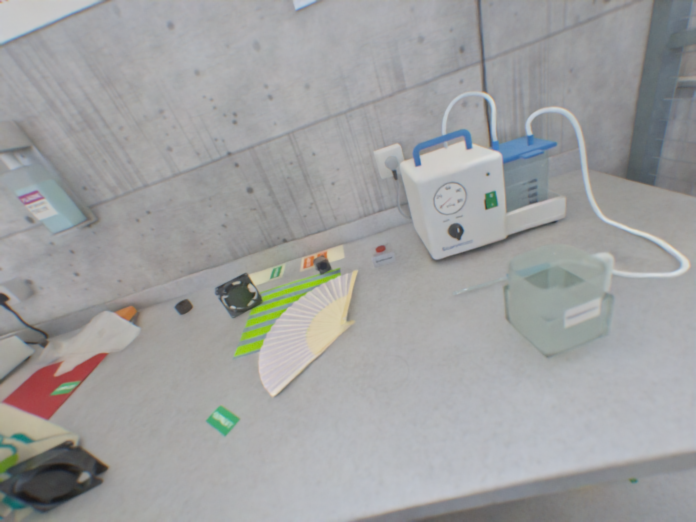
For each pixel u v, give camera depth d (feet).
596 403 1.197
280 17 2.360
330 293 2.427
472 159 2.027
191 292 3.433
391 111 2.724
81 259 3.292
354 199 3.111
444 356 1.617
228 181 2.960
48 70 2.467
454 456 1.199
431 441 1.275
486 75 2.650
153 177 2.906
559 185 2.795
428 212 2.145
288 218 3.177
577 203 2.445
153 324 3.067
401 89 2.641
